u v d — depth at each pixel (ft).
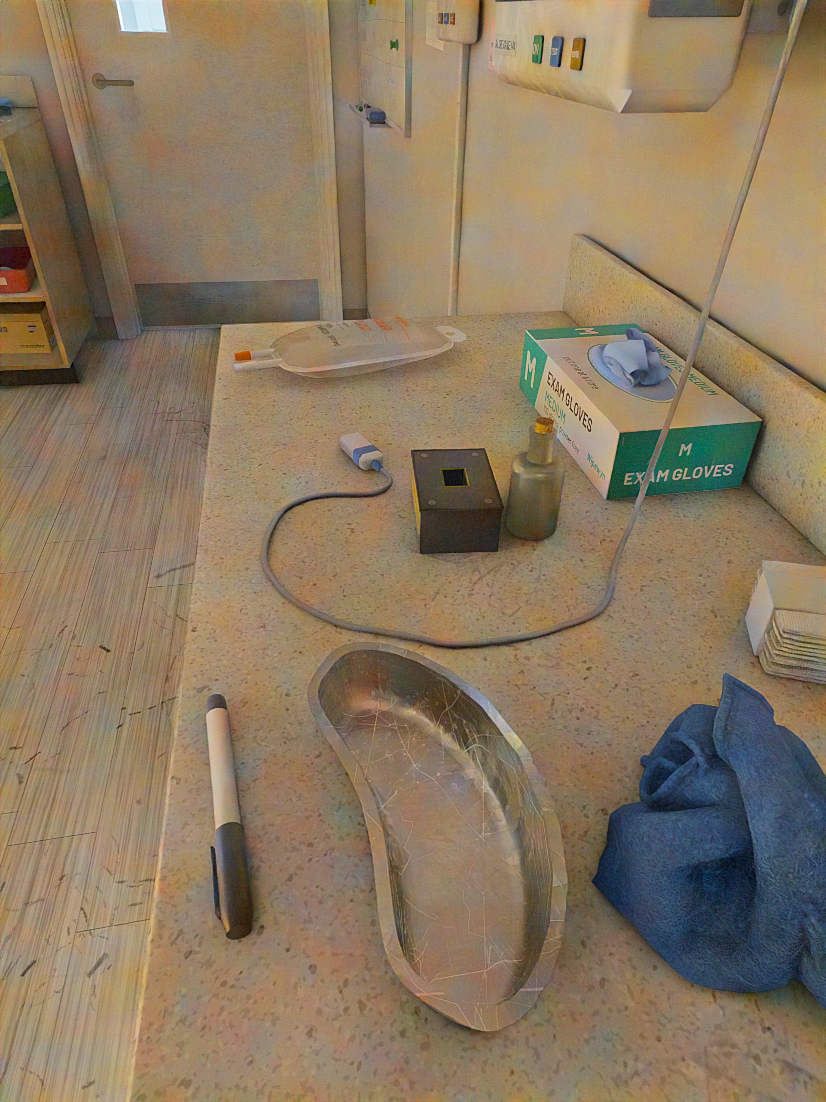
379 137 8.846
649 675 1.475
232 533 1.861
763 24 1.959
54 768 4.858
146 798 4.678
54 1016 3.683
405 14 6.364
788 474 1.916
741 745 1.134
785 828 1.044
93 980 3.813
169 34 9.534
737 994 0.999
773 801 1.068
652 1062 0.933
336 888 1.104
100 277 10.812
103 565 6.650
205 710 1.383
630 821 1.113
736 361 2.093
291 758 1.295
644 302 2.589
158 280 11.201
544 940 0.933
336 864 1.135
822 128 1.814
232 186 10.643
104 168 10.257
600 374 2.202
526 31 1.998
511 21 2.108
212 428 2.339
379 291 10.111
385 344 2.666
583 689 1.441
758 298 2.094
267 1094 0.899
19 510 7.366
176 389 9.833
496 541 1.795
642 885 1.049
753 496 2.047
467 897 1.093
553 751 1.317
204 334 11.561
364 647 1.359
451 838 1.170
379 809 1.204
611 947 1.043
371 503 1.989
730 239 1.438
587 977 1.010
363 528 1.889
